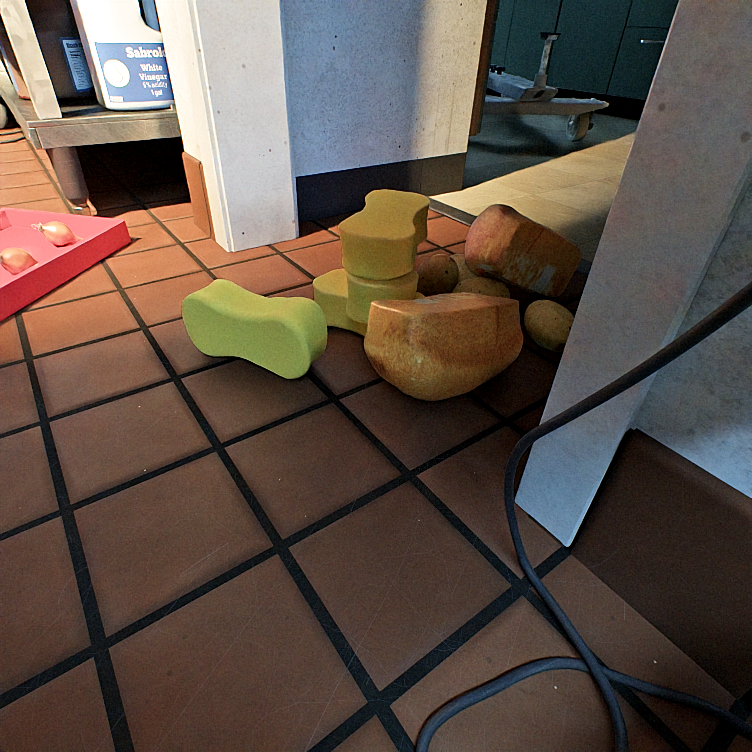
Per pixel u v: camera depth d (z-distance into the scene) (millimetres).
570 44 2541
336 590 401
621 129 2243
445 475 506
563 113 1833
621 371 333
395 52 1036
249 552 427
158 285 835
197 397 596
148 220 1093
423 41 1061
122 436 538
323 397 604
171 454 518
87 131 965
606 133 2147
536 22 2649
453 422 573
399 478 502
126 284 836
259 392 607
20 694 335
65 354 661
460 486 494
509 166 1601
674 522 342
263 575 410
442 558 428
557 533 442
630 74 2357
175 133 1058
